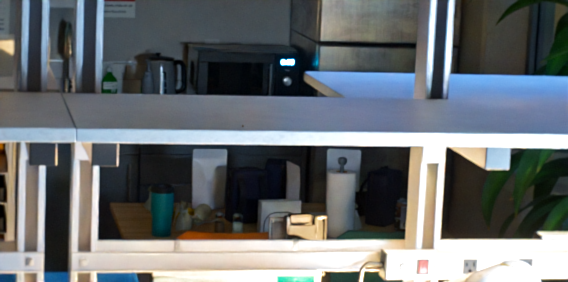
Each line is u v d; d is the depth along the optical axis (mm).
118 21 7680
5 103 2416
